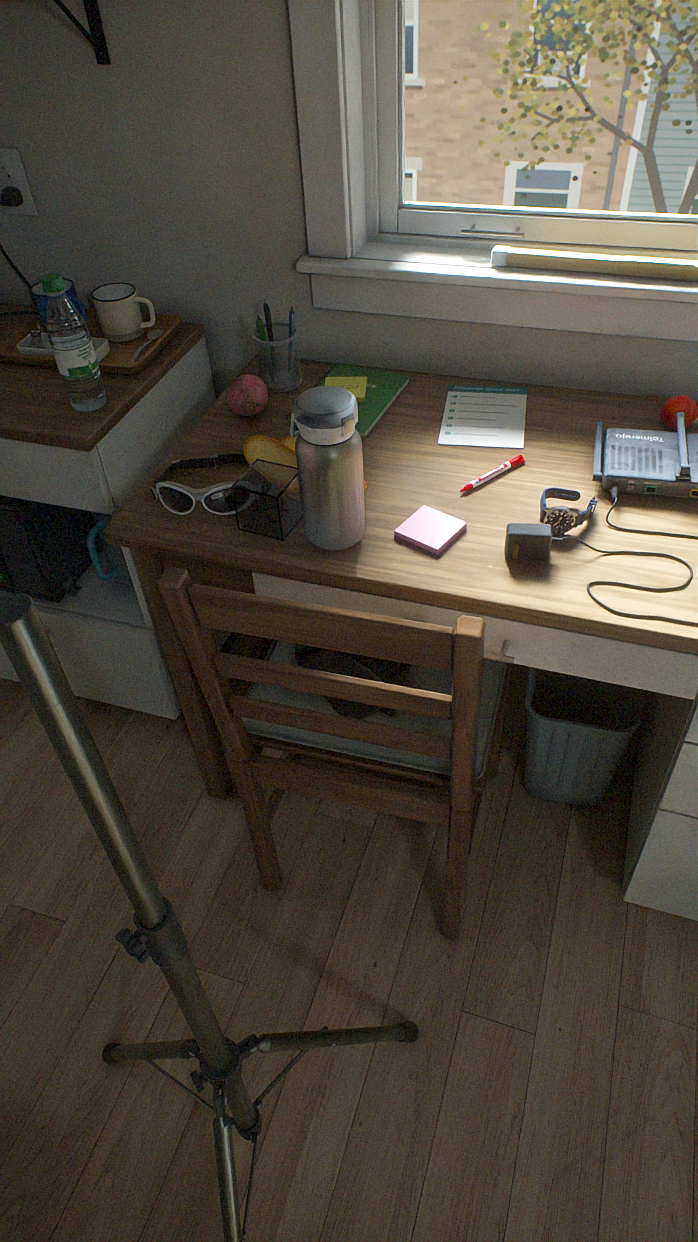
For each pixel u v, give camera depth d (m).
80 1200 1.268
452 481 1.283
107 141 1.462
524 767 1.789
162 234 1.548
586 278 1.338
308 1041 1.151
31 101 1.458
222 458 1.339
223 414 1.467
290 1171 1.279
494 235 1.406
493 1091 1.343
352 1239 1.215
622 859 1.622
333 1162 1.284
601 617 1.050
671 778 1.211
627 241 1.378
